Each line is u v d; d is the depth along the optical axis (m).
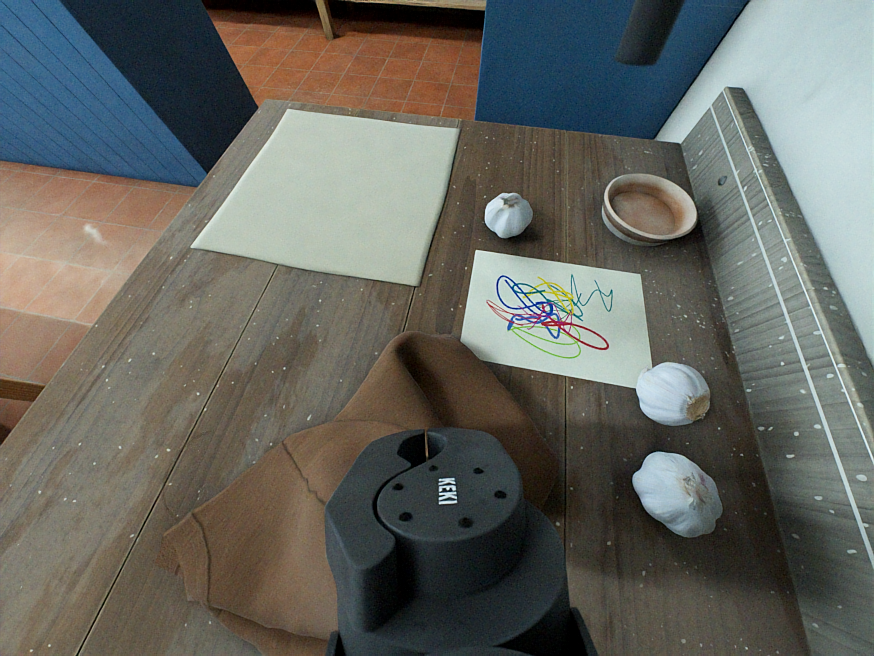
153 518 0.217
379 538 0.068
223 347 0.275
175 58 1.178
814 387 0.204
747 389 0.251
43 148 1.456
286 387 0.258
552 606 0.062
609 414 0.245
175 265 0.317
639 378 0.247
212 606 0.179
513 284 0.301
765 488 0.221
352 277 0.308
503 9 0.392
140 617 0.193
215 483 0.227
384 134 0.409
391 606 0.063
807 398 0.207
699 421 0.242
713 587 0.196
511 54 0.434
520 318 0.285
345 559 0.064
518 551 0.076
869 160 0.211
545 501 0.212
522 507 0.084
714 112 0.343
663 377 0.217
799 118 0.266
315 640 0.174
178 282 0.308
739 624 0.188
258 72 1.982
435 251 0.321
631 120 0.482
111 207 1.449
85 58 0.993
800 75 0.271
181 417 0.248
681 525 0.185
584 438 0.238
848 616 0.169
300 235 0.332
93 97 1.129
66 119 1.256
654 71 0.420
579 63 0.428
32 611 0.195
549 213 0.343
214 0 2.503
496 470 0.099
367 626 0.059
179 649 0.186
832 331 0.201
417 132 0.410
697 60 0.400
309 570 0.167
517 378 0.259
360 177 0.373
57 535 0.213
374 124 0.419
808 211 0.246
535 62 0.437
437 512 0.077
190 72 1.243
